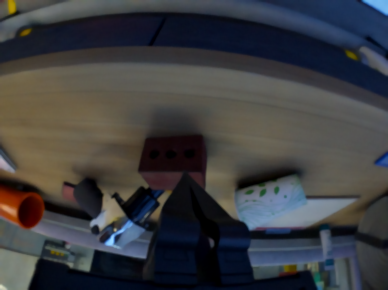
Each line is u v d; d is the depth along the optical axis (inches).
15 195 17.63
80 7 23.24
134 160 11.38
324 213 16.51
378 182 10.60
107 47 6.71
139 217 10.93
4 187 18.67
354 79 6.94
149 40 7.32
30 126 9.32
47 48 7.51
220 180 12.46
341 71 7.20
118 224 10.35
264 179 11.78
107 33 8.01
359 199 13.60
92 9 23.74
